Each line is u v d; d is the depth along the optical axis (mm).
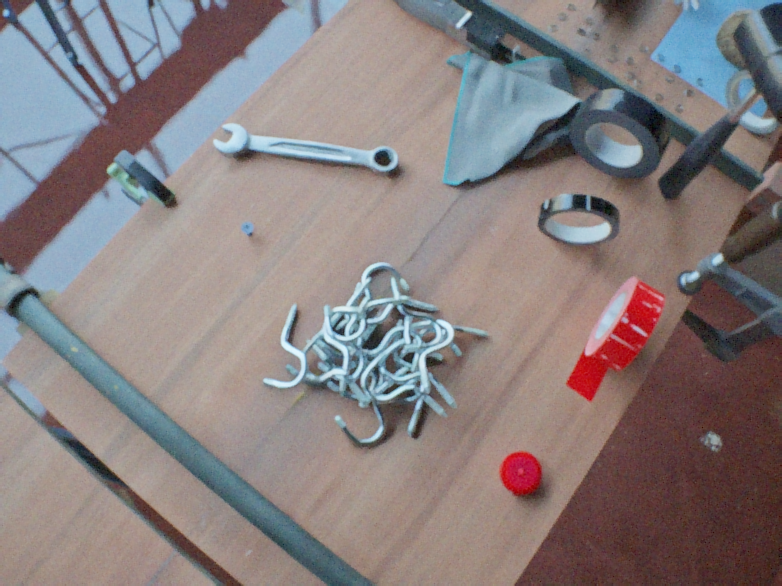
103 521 690
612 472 1763
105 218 1961
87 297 774
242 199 823
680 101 899
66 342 721
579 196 726
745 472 1771
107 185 1998
